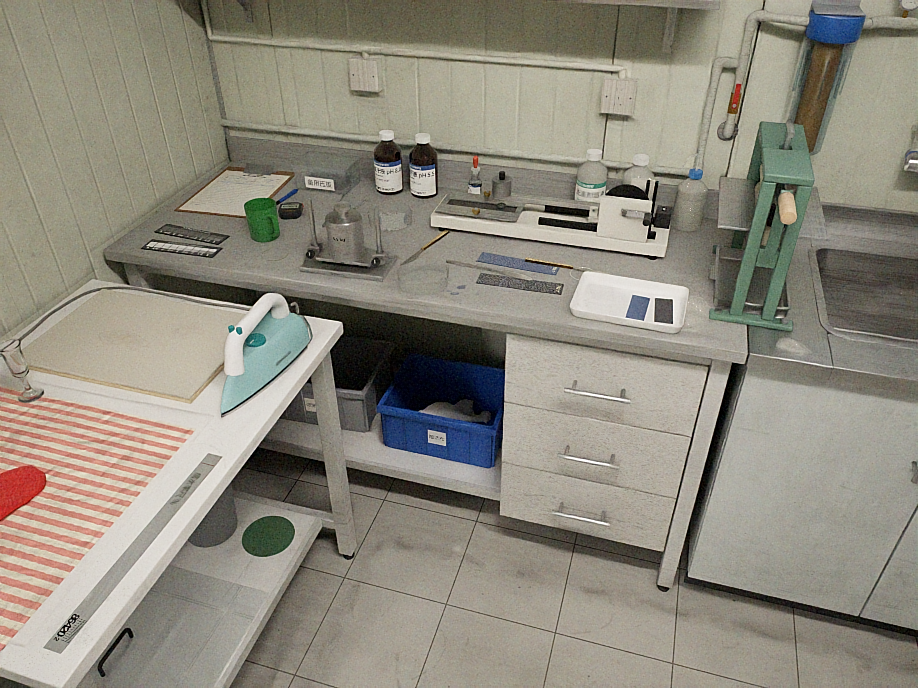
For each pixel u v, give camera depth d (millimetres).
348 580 2043
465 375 2310
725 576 1886
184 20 2020
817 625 1924
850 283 1854
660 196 1967
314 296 1768
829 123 1778
